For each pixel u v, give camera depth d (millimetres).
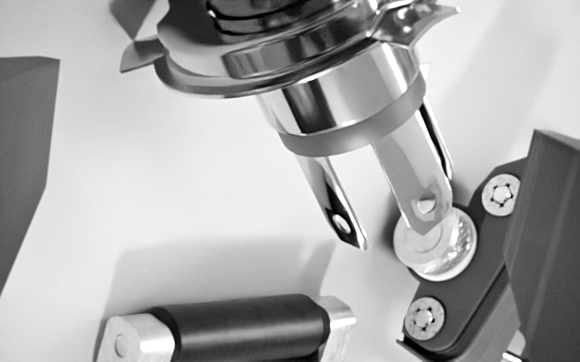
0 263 89
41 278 197
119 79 190
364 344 257
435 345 238
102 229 200
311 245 234
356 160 232
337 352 234
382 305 256
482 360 246
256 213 221
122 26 186
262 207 221
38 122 93
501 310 234
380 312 256
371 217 241
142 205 203
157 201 205
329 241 237
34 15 176
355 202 237
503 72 249
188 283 218
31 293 196
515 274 99
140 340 202
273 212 224
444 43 234
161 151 201
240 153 212
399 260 253
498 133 256
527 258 97
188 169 206
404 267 255
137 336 202
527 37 249
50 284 198
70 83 185
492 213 239
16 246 93
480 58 242
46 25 178
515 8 243
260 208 221
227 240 219
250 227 221
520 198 100
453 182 253
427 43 231
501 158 260
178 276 215
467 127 249
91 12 182
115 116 192
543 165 96
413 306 242
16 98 85
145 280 211
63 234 196
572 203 90
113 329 206
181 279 216
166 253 211
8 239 90
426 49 231
